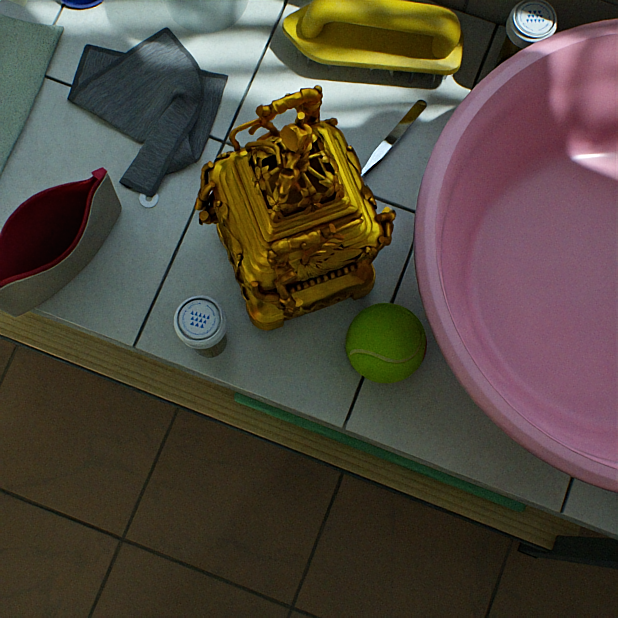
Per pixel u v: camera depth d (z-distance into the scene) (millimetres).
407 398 812
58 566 1565
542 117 817
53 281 784
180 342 821
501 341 821
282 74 881
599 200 851
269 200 632
